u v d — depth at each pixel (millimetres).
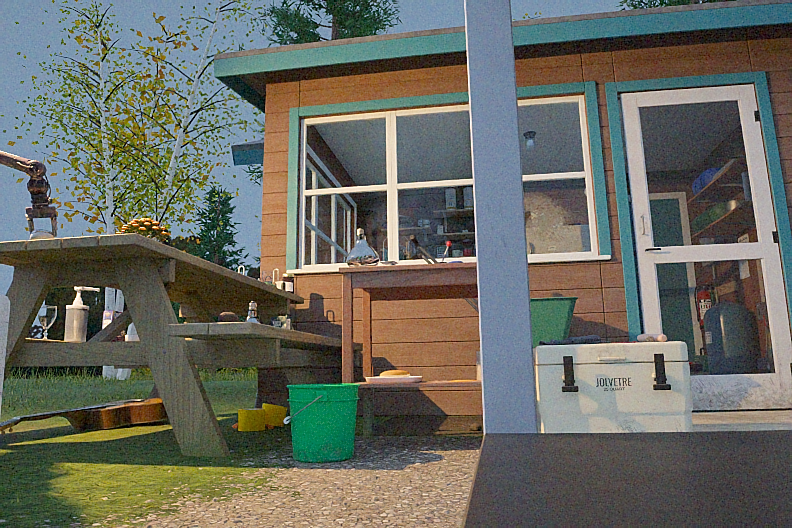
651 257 3424
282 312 3346
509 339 458
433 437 2372
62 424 3119
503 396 451
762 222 3355
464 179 3734
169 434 2603
